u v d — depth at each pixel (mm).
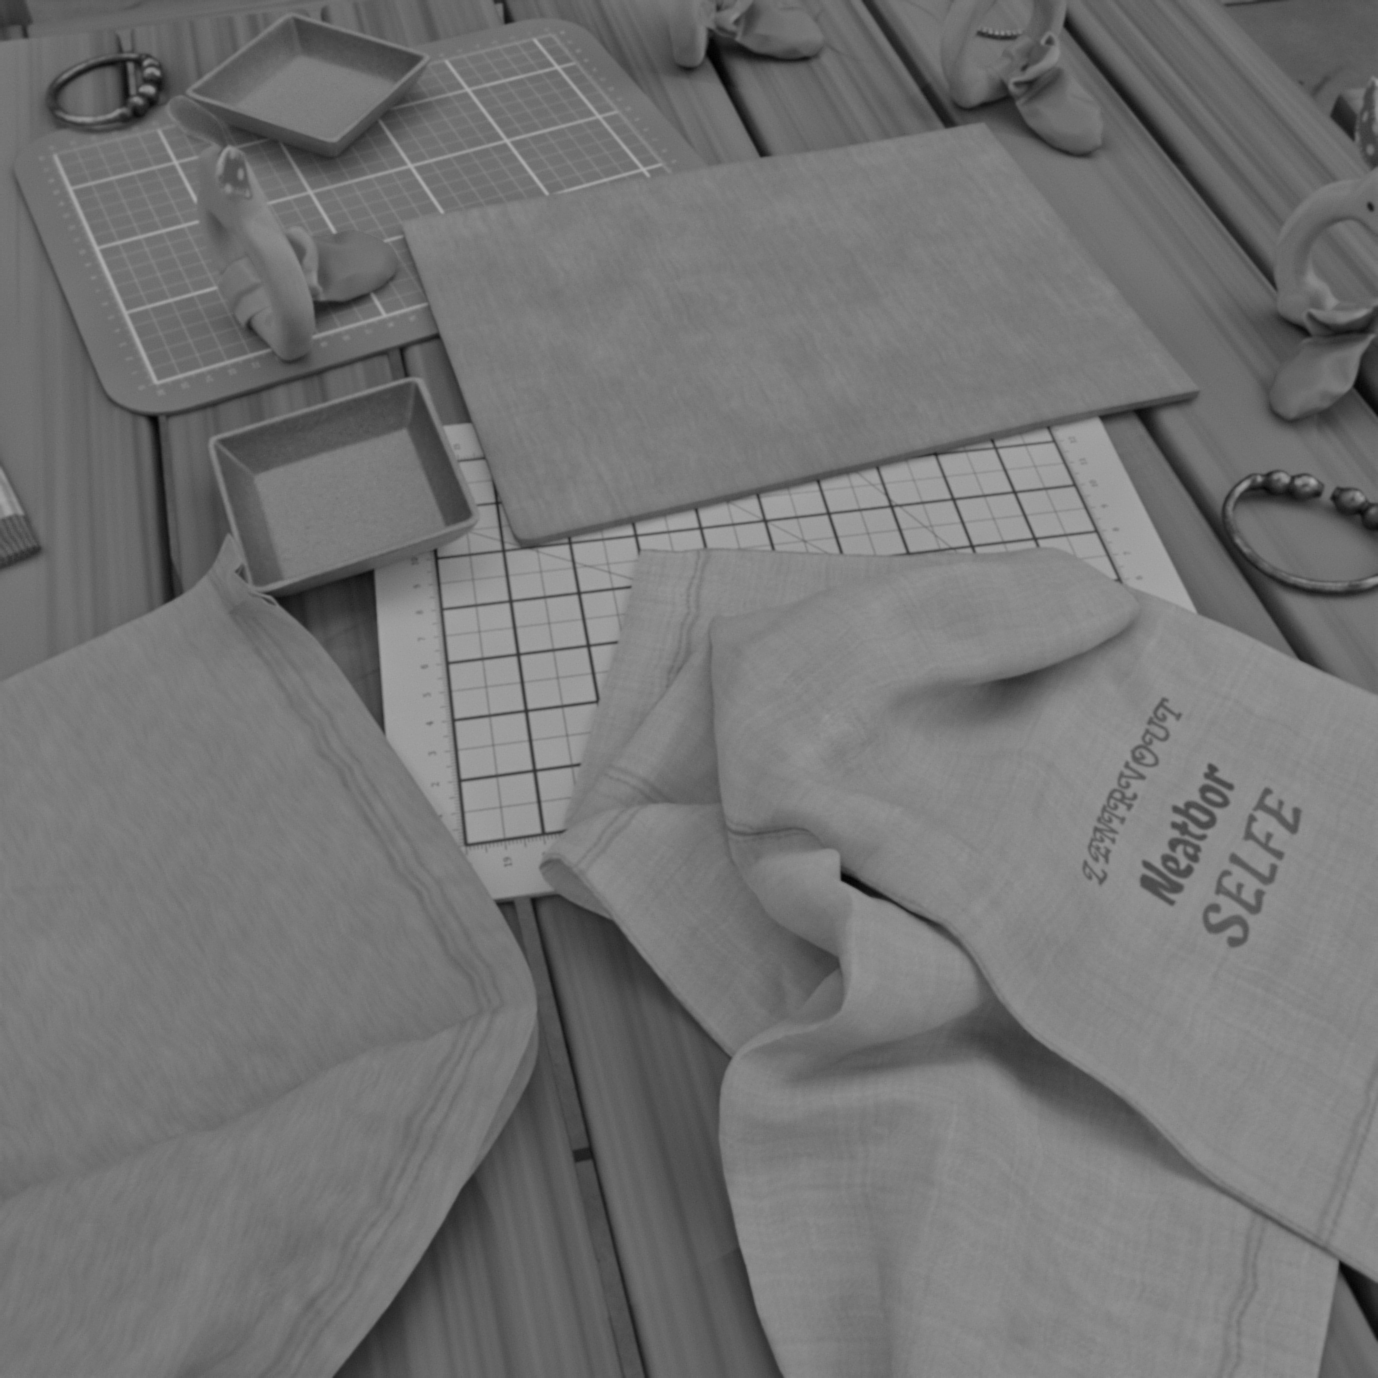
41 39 772
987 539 570
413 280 656
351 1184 399
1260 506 589
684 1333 395
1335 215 613
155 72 738
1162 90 773
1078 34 811
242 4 1346
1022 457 598
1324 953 462
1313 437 615
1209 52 797
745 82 766
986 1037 437
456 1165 407
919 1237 382
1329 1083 436
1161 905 470
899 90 766
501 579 550
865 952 397
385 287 652
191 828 482
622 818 461
